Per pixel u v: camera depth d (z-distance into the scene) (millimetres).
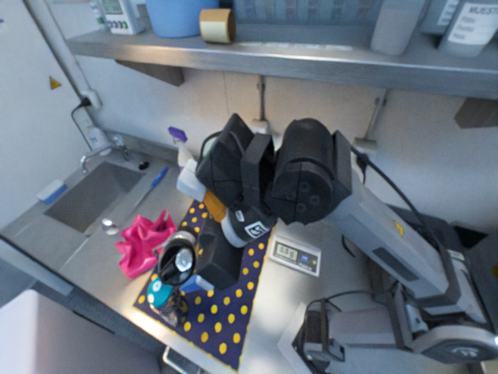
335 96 610
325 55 304
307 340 431
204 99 812
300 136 166
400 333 287
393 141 620
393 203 751
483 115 436
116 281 688
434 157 601
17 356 496
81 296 1559
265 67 337
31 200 990
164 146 1049
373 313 340
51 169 1048
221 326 584
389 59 278
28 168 959
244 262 707
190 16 413
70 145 1113
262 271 684
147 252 725
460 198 642
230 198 201
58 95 1024
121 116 1105
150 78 860
